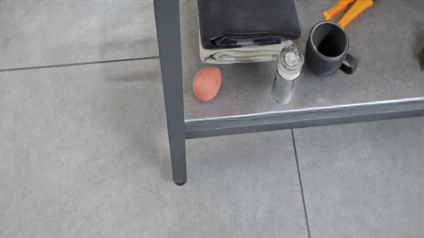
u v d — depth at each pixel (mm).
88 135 1333
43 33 1464
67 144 1321
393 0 1168
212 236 1230
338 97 1057
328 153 1330
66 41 1454
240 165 1310
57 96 1379
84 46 1449
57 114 1356
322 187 1291
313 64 1039
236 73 1074
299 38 1116
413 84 1075
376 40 1120
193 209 1257
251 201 1270
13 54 1431
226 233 1234
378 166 1319
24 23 1476
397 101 1058
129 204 1258
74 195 1264
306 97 1055
